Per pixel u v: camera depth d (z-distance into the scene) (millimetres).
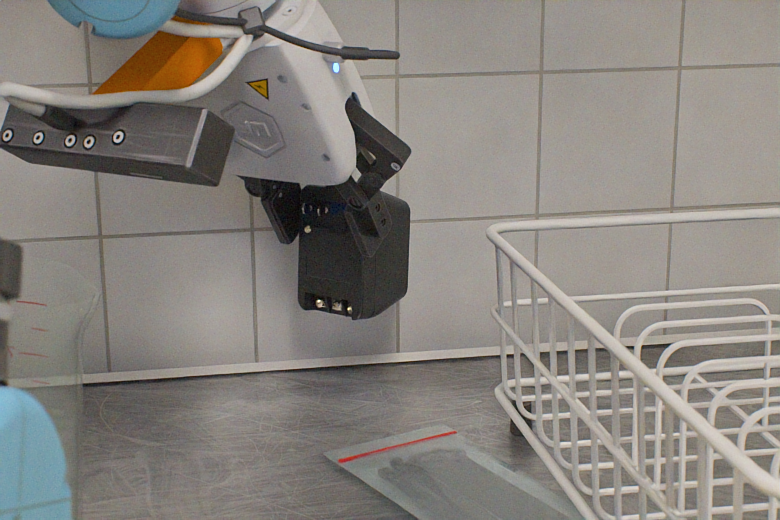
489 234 734
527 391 828
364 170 740
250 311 854
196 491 687
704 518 469
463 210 862
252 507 667
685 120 874
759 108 882
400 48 825
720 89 873
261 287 851
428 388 834
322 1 808
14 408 297
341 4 811
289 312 859
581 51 848
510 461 721
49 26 782
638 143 873
